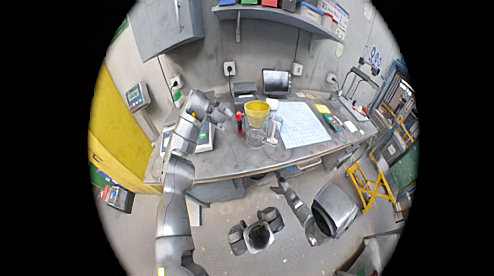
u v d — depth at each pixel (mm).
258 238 279
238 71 662
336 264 549
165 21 176
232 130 495
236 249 341
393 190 386
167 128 387
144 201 876
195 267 76
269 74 625
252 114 319
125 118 437
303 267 634
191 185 167
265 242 289
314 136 481
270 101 547
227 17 349
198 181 361
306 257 696
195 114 174
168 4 131
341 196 109
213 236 846
